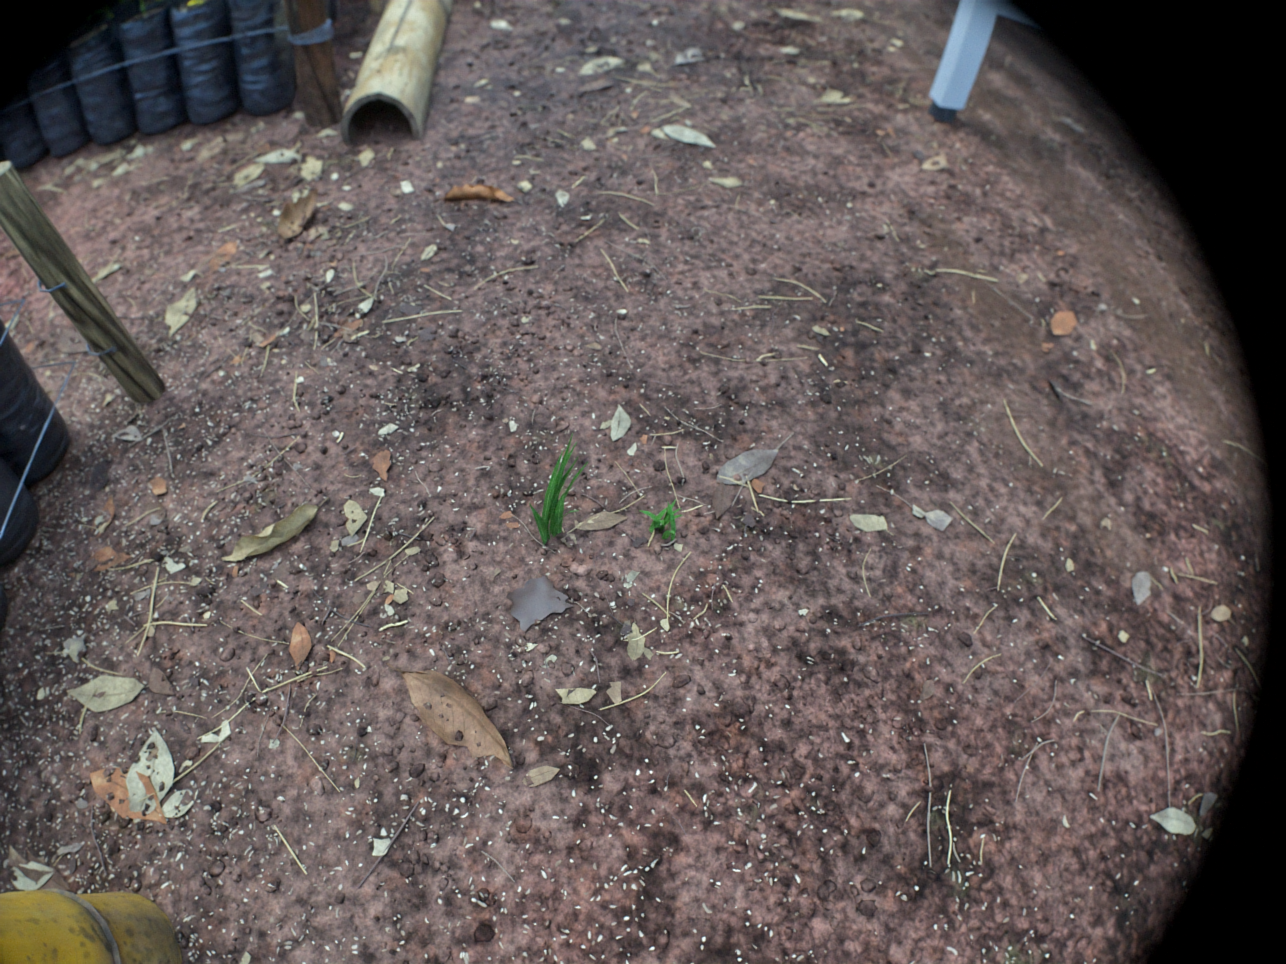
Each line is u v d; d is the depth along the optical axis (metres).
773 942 0.362
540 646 0.455
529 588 0.474
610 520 0.509
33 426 0.500
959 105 0.806
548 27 0.986
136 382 0.563
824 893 0.373
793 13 1.030
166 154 0.829
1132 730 0.411
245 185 0.768
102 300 0.494
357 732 0.428
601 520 0.508
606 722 0.429
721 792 0.406
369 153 0.790
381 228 0.703
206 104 0.833
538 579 0.479
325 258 0.678
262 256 0.688
